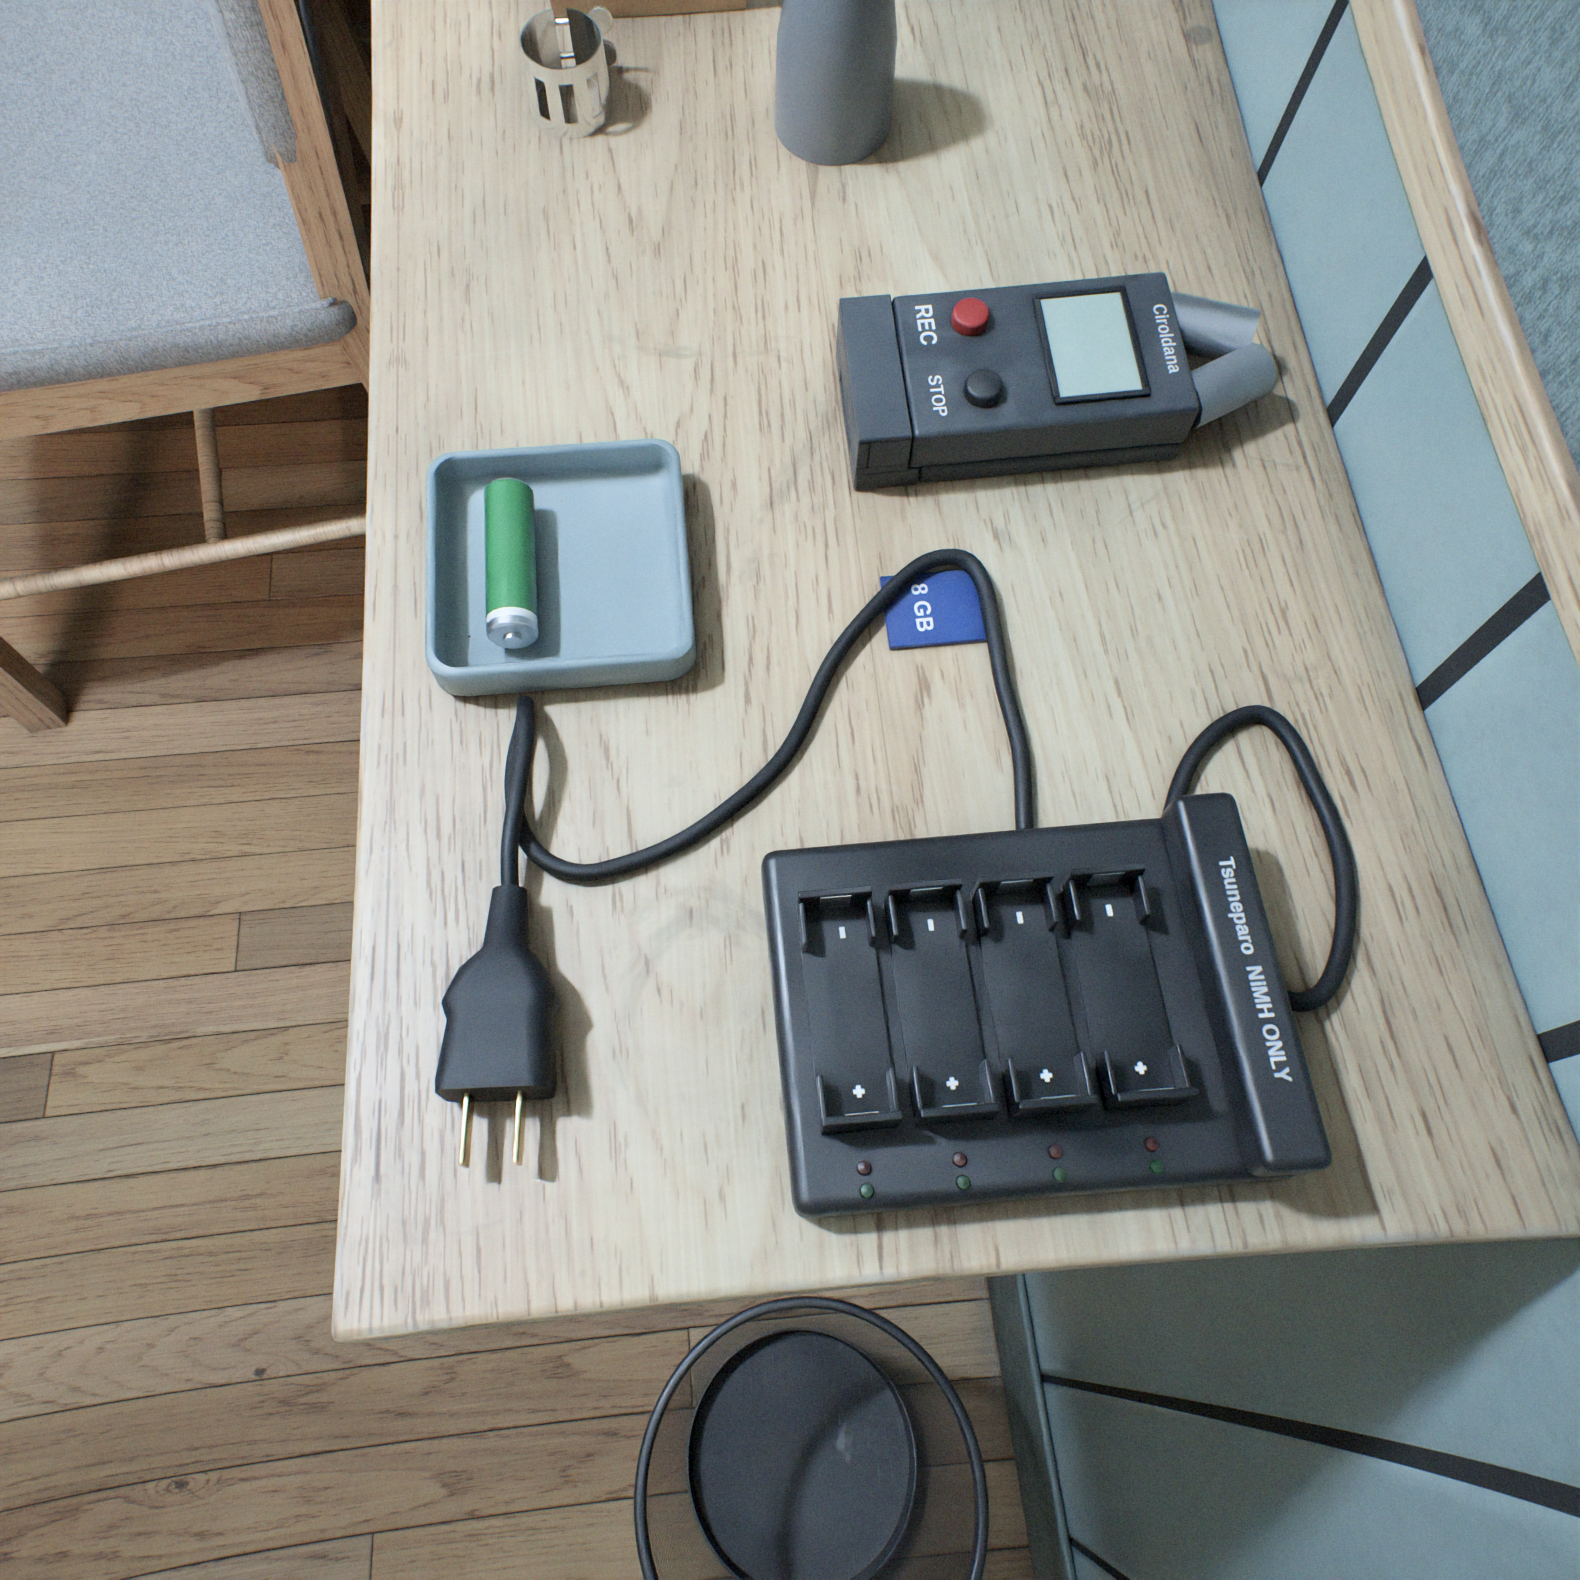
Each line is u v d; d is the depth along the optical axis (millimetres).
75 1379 1075
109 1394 1070
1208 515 383
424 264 422
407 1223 306
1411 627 364
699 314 414
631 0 460
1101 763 352
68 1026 1186
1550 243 255
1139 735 355
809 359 407
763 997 327
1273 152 429
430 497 368
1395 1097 317
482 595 370
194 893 1234
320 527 1147
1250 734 355
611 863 335
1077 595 373
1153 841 326
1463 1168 310
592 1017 325
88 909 1228
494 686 353
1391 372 365
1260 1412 533
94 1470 1051
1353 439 387
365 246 1027
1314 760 352
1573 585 248
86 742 1296
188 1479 1046
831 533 382
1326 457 390
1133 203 430
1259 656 364
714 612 371
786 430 396
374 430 397
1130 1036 304
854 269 421
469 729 357
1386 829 344
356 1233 306
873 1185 293
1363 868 339
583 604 369
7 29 984
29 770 1285
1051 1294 884
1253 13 438
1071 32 460
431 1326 298
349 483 1417
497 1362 1074
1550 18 257
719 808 342
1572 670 301
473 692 355
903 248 424
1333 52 390
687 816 346
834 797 348
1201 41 457
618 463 382
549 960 331
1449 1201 308
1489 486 326
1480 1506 382
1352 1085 318
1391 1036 322
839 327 390
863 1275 301
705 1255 303
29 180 930
